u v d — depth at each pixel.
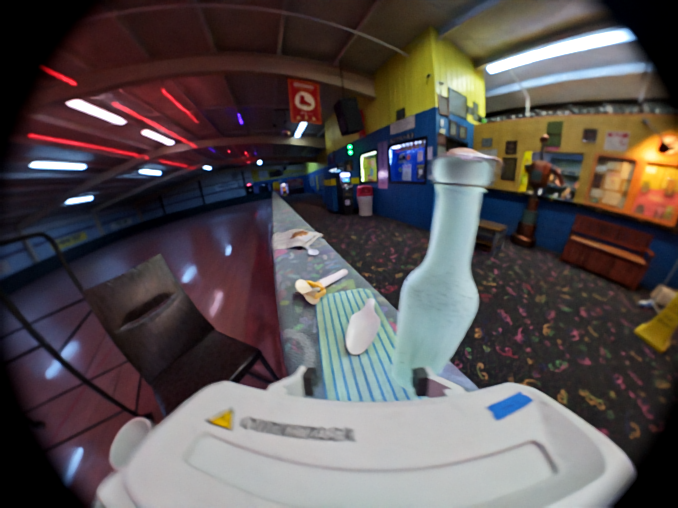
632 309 0.710
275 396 0.076
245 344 0.686
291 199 14.116
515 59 1.593
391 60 2.722
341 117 3.293
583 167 1.412
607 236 1.301
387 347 0.227
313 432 0.054
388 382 0.179
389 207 4.674
